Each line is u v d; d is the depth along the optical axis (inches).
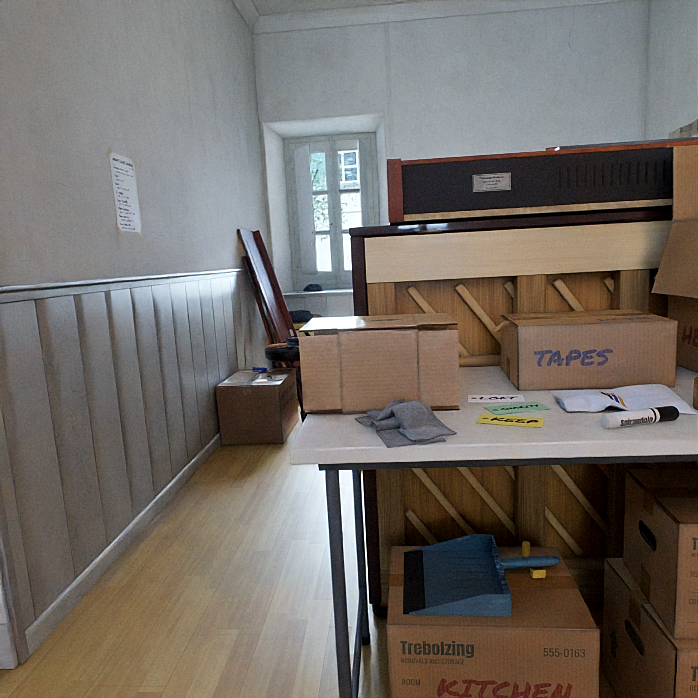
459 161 52.20
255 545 80.05
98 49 80.85
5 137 60.19
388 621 43.64
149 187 96.32
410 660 43.53
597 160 51.32
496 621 42.94
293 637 59.92
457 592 46.60
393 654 43.59
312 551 77.53
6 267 59.50
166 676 55.19
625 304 54.09
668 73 159.48
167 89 106.25
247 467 111.20
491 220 53.60
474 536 52.63
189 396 109.53
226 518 89.15
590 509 59.35
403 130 180.58
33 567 61.02
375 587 60.93
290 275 206.45
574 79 174.41
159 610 65.98
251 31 176.84
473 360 56.29
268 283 163.86
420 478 60.19
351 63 178.31
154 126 99.50
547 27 172.50
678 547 38.79
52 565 64.35
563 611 43.70
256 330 165.91
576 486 59.11
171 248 104.96
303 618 63.03
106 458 77.27
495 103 177.23
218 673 55.21
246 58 169.89
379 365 39.06
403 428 34.66
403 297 57.70
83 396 72.21
